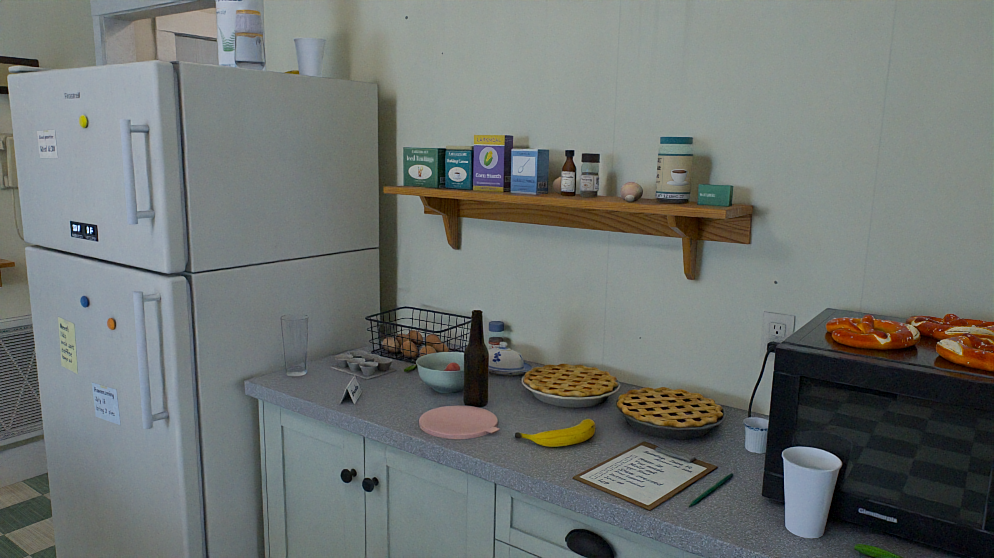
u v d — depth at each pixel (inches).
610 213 72.76
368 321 88.93
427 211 87.18
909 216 57.79
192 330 70.20
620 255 73.41
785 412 47.95
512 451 57.53
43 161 78.73
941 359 45.21
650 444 59.08
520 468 54.52
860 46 58.16
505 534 57.52
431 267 88.86
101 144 70.74
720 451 58.38
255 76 71.78
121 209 70.20
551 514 54.92
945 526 43.27
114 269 72.79
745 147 64.60
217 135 69.23
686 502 49.80
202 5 113.10
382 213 92.54
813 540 45.27
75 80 72.02
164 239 66.46
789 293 64.11
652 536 47.84
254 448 77.38
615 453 57.57
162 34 136.79
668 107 68.28
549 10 74.30
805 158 61.77
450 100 83.51
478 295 85.09
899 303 59.08
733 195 65.83
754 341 66.55
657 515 47.95
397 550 65.93
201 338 70.58
